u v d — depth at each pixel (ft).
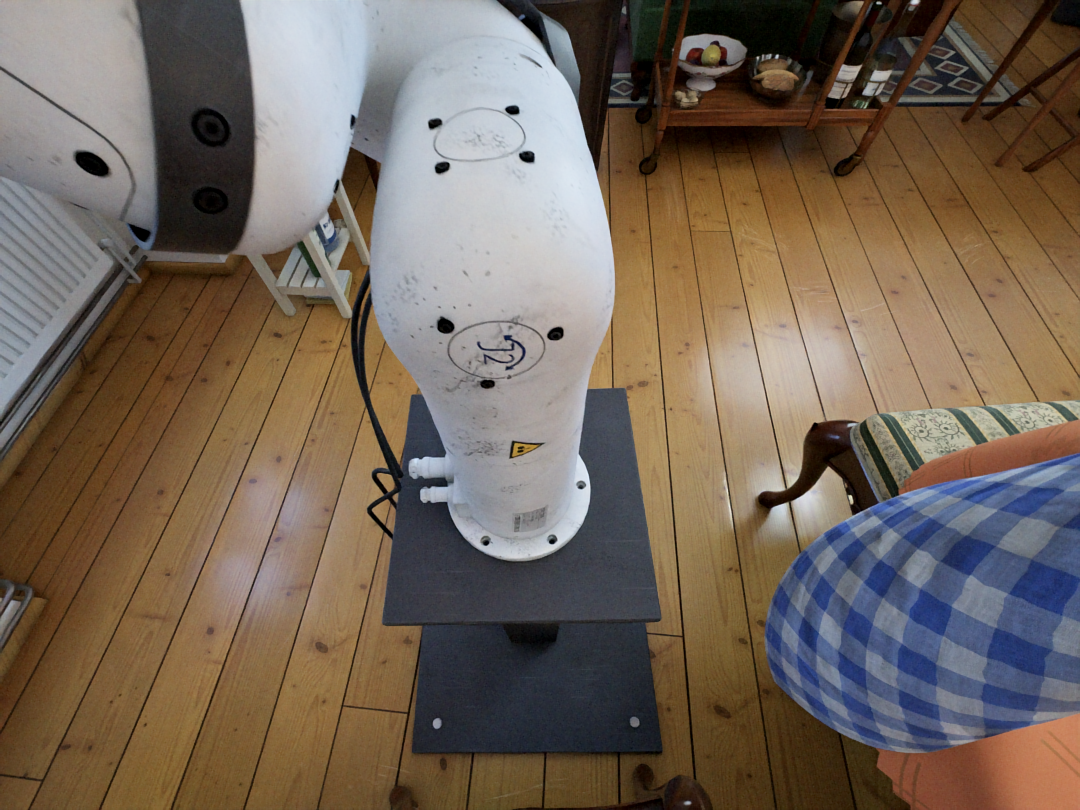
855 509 2.821
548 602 1.233
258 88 0.391
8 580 3.525
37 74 0.339
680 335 4.905
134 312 5.467
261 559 3.896
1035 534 0.645
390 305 0.535
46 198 4.250
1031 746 1.048
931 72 7.336
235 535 4.012
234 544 3.971
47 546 4.044
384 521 4.013
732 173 6.290
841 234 5.578
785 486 4.018
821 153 6.426
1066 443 1.639
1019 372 4.477
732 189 6.114
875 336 4.778
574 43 4.713
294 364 4.951
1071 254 5.234
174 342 5.194
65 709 3.396
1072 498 0.632
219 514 4.118
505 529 1.221
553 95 0.621
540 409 0.726
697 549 3.767
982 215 5.632
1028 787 1.014
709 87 5.992
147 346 5.182
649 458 4.198
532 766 3.094
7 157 0.383
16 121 0.357
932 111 6.824
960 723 0.813
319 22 0.443
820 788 2.968
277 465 4.340
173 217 0.410
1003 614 0.660
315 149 0.441
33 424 4.588
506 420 0.732
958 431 2.553
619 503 1.363
